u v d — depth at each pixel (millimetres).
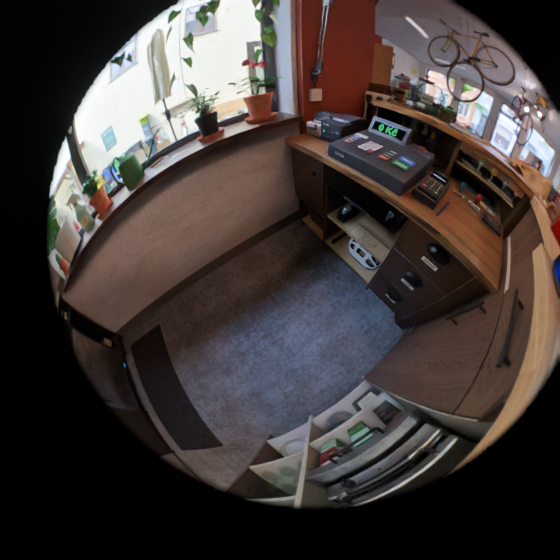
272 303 950
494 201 483
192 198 676
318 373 698
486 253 321
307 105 701
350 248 1032
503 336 132
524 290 138
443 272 441
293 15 267
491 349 142
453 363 223
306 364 730
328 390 634
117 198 361
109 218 297
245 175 818
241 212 956
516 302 128
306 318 898
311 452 209
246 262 1125
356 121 605
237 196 867
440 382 204
